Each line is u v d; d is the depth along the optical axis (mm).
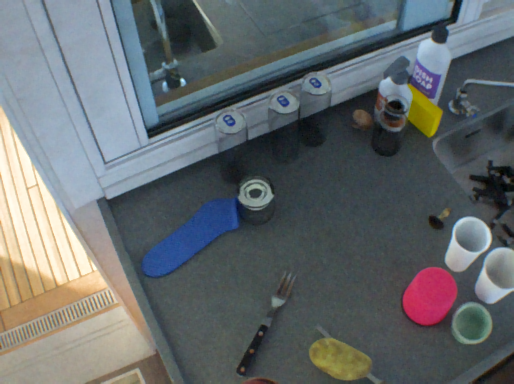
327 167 1121
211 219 1064
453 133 1179
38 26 716
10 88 783
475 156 1331
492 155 1345
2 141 2362
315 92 1021
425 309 892
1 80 763
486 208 1266
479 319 929
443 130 1165
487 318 907
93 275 2014
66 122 886
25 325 1912
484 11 1234
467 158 1316
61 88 824
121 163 1030
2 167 2286
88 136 934
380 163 1122
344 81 1144
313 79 1039
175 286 999
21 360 1835
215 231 1050
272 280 999
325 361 876
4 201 2195
